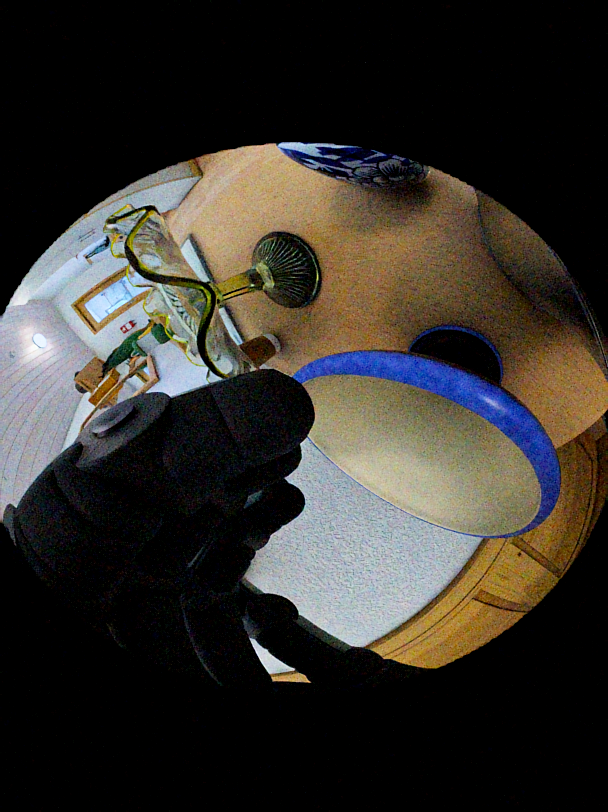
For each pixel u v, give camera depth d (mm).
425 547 145
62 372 858
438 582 103
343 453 145
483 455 68
